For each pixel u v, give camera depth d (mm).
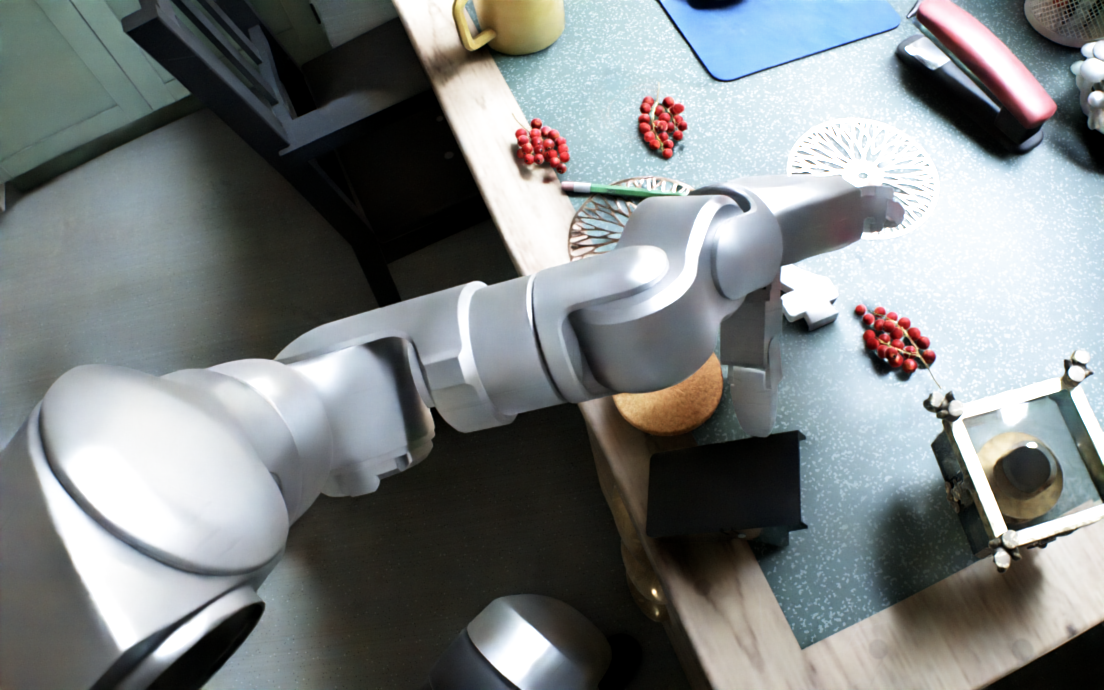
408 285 1513
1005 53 578
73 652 137
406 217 1013
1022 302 545
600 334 318
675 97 663
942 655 454
